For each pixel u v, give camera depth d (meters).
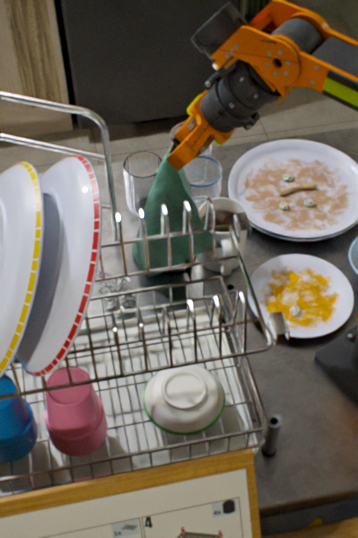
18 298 0.712
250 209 1.305
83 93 2.473
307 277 1.217
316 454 1.025
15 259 0.719
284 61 0.808
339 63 0.794
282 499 0.984
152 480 0.733
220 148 1.429
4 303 0.722
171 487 0.739
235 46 0.836
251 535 0.775
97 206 0.733
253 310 1.159
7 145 2.650
